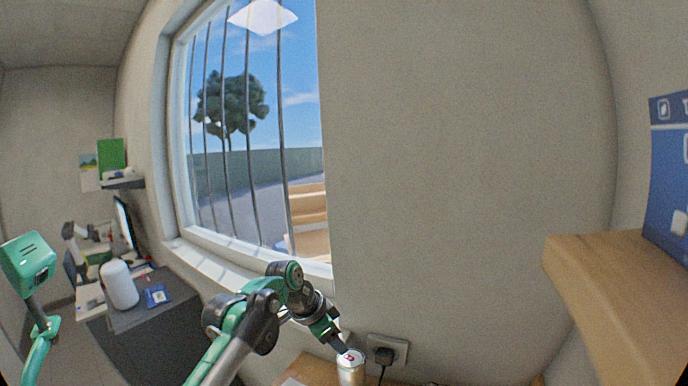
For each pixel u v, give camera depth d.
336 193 0.348
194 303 0.712
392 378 0.358
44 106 0.714
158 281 0.769
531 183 0.214
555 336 0.191
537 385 0.176
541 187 0.208
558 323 0.191
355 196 0.334
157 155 0.814
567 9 0.129
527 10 0.167
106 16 0.758
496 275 0.248
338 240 0.360
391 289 0.329
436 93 0.257
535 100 0.195
